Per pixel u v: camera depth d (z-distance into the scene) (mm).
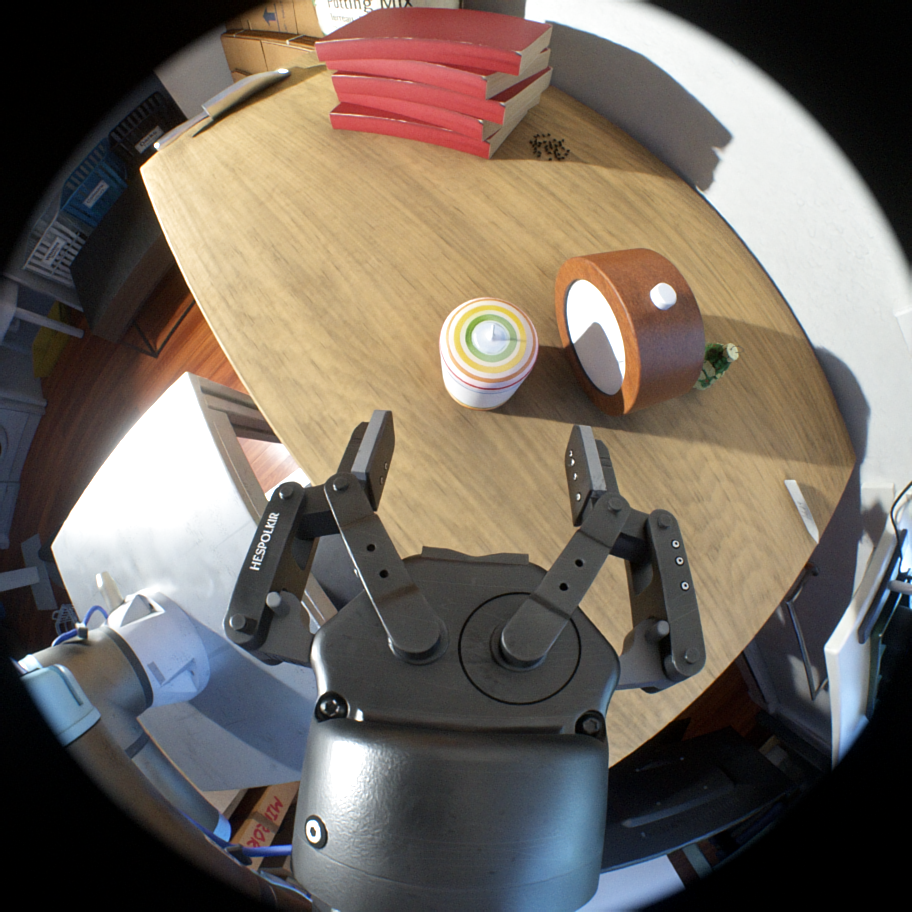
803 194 155
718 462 255
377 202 262
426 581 99
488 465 254
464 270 260
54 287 800
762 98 107
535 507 253
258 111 271
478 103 196
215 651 277
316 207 262
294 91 273
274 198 263
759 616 249
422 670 81
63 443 1044
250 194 263
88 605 275
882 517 231
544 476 254
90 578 277
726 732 893
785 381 259
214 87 589
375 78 190
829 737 467
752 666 850
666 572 98
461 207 262
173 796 122
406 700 75
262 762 270
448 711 73
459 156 265
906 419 160
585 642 86
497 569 102
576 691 76
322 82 273
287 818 868
